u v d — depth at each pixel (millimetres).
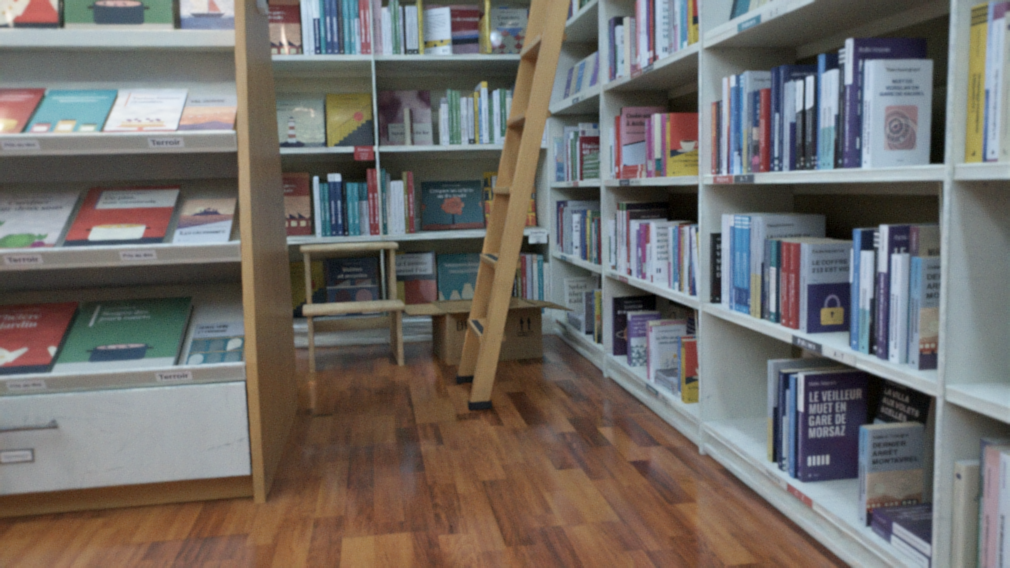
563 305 3900
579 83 3555
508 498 1880
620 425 2421
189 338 1973
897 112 1395
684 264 2243
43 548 1687
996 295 1207
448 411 2624
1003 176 1082
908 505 1448
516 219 2583
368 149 3684
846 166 1467
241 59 1912
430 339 3841
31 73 2094
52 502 1871
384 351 3624
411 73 4000
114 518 1832
